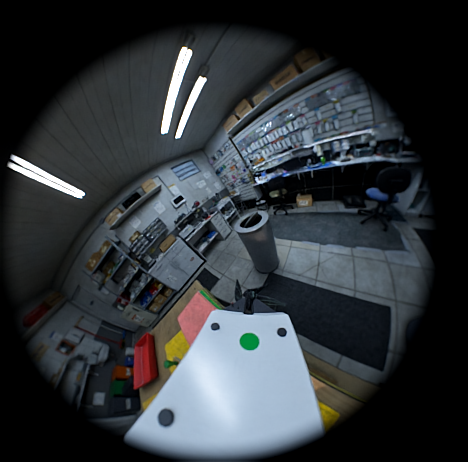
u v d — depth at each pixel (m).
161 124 0.563
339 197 0.790
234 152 1.610
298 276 0.791
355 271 0.318
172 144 1.143
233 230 2.506
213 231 2.318
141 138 0.591
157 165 1.463
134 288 1.420
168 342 0.255
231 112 0.820
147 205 1.558
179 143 1.235
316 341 0.259
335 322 0.248
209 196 2.443
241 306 0.085
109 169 0.596
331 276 0.507
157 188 1.487
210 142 1.692
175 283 1.728
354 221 0.494
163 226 1.711
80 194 0.393
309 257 0.825
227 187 2.726
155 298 1.528
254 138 1.123
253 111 0.606
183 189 1.979
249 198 2.539
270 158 1.133
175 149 1.359
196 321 0.290
